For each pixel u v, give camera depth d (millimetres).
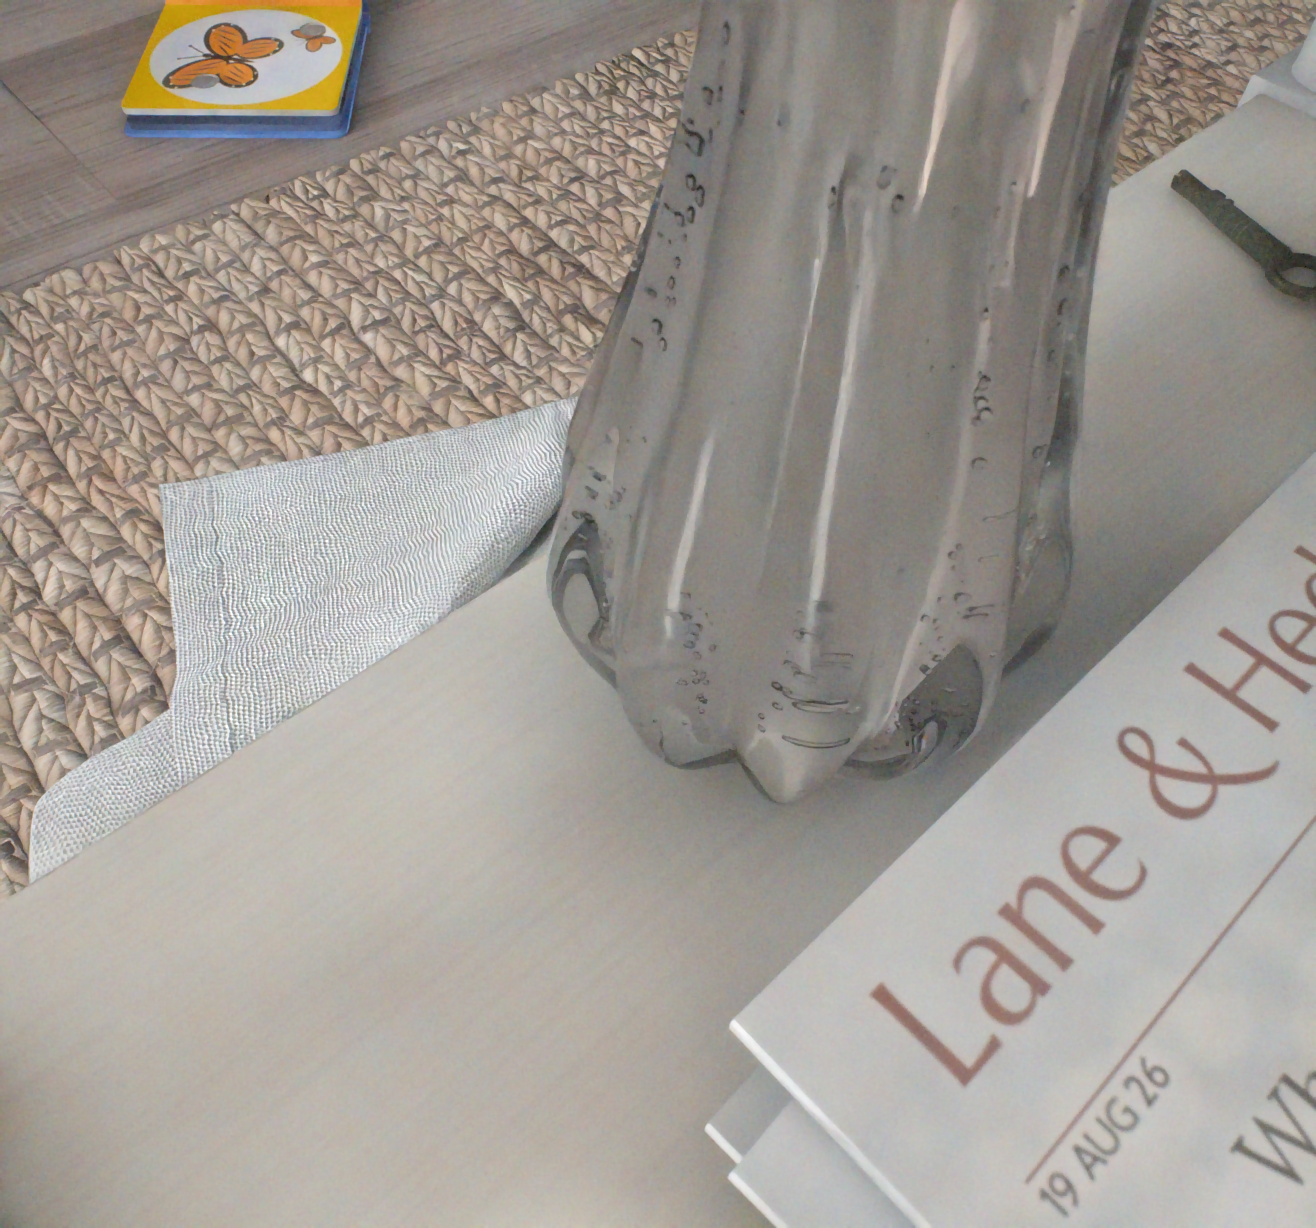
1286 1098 189
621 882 271
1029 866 213
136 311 568
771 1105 200
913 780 290
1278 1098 189
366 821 279
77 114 695
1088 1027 195
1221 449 366
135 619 456
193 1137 235
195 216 637
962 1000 197
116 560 474
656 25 783
